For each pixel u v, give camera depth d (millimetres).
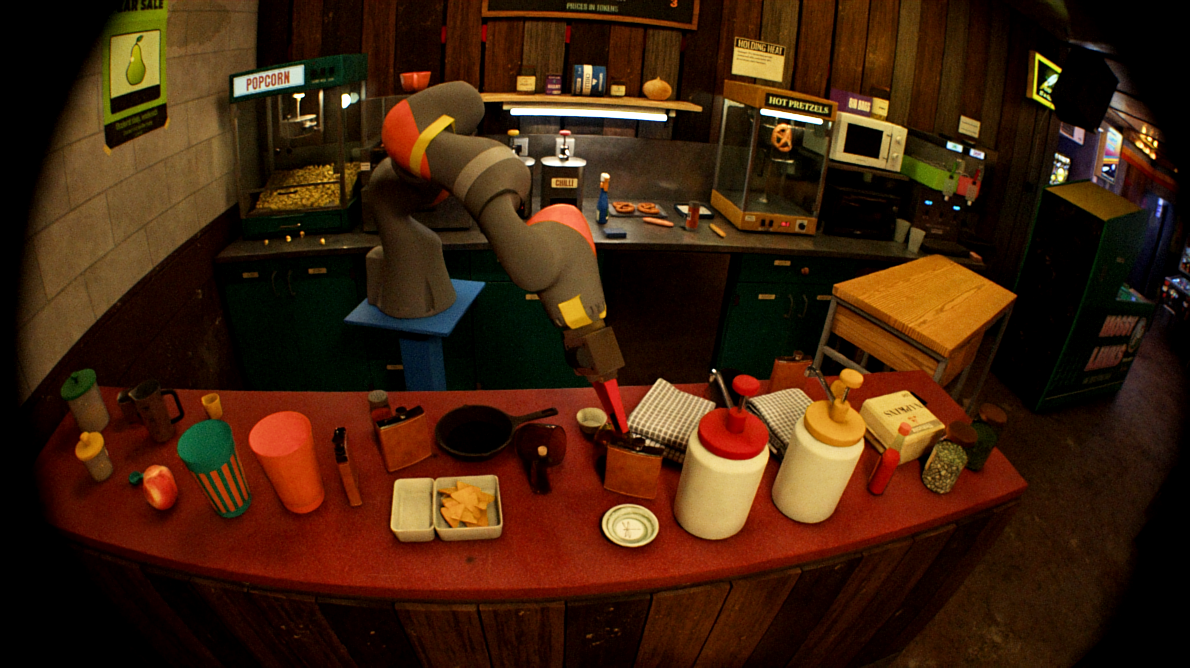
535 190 2705
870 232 2619
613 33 2349
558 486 987
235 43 1767
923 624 1270
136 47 1033
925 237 2713
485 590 771
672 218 2558
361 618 758
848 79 2608
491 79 2378
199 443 780
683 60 2477
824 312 2580
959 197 2609
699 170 2784
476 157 884
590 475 1019
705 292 2447
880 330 1699
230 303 2030
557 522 909
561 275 852
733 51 2467
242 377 2232
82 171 921
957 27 2454
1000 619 1515
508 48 2310
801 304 2532
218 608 723
